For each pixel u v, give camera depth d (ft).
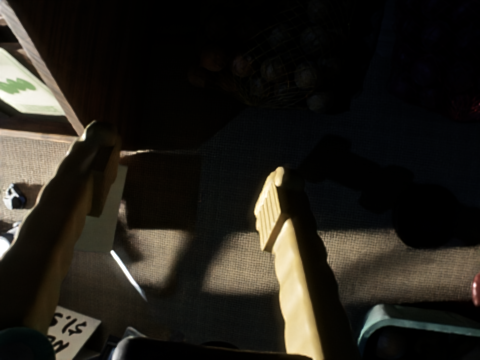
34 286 0.250
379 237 0.828
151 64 0.931
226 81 0.808
